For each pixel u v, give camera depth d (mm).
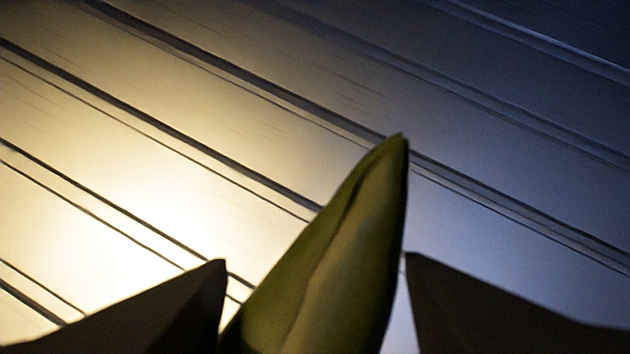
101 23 293
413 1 292
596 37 279
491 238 239
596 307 226
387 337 224
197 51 287
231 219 247
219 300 100
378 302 95
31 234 247
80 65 283
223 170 269
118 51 286
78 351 62
